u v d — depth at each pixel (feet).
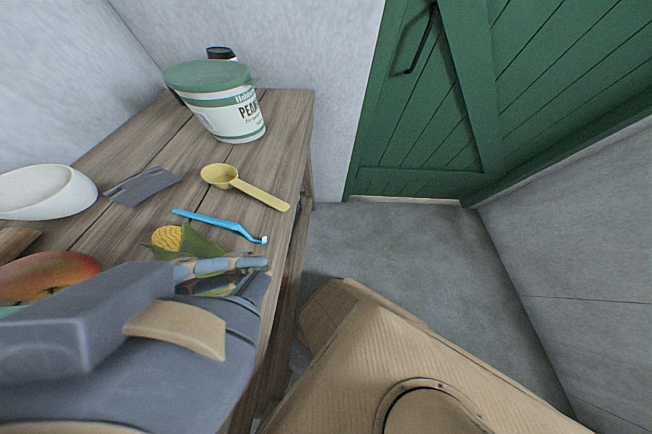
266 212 0.923
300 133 1.311
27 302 0.685
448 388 0.629
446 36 1.440
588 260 2.304
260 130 1.238
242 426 0.640
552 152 2.504
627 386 1.941
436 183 3.562
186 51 1.499
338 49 1.435
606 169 2.215
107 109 1.293
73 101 1.123
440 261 3.424
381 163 3.058
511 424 0.592
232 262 0.412
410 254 3.496
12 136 0.921
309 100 1.590
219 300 0.229
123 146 1.209
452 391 0.624
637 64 1.590
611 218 2.145
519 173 2.922
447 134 2.416
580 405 2.270
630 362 1.934
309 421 0.608
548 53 1.549
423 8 1.336
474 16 1.325
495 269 3.349
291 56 1.495
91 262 0.679
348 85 1.692
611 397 2.039
